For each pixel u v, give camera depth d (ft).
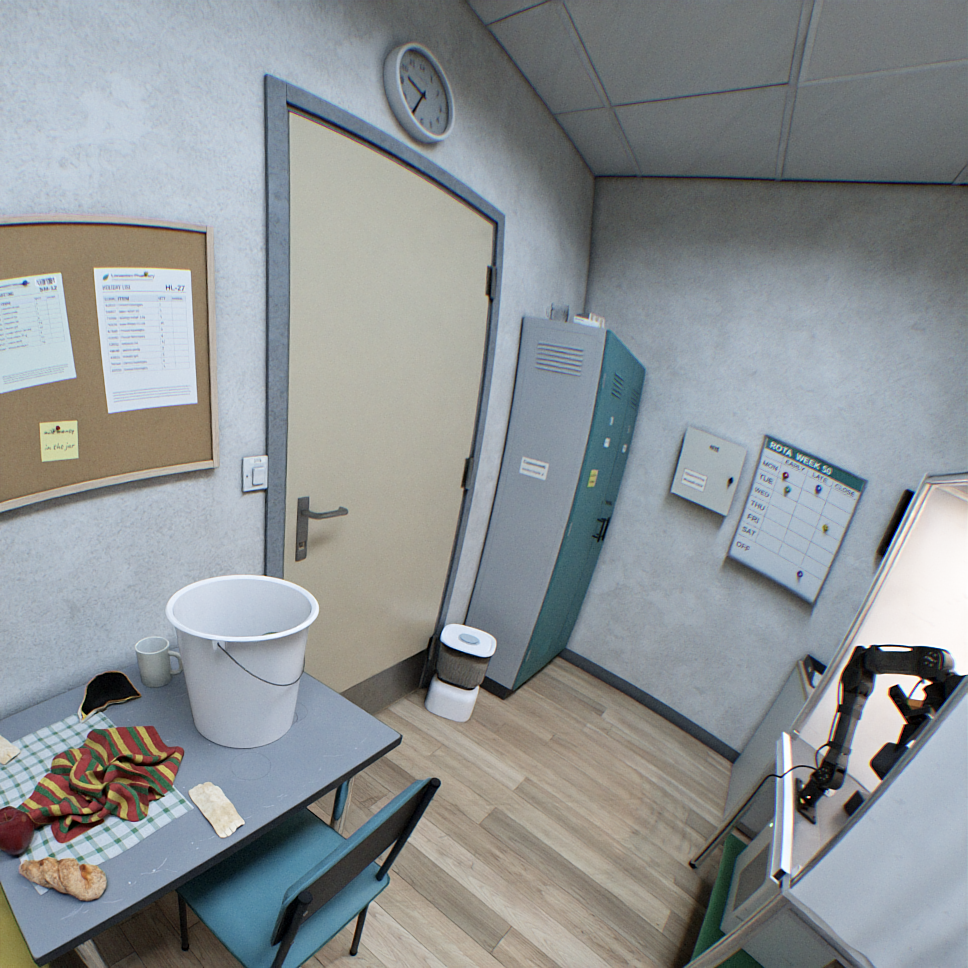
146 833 2.531
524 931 4.356
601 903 4.489
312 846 3.484
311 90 1.427
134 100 1.165
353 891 3.196
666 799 5.604
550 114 2.018
